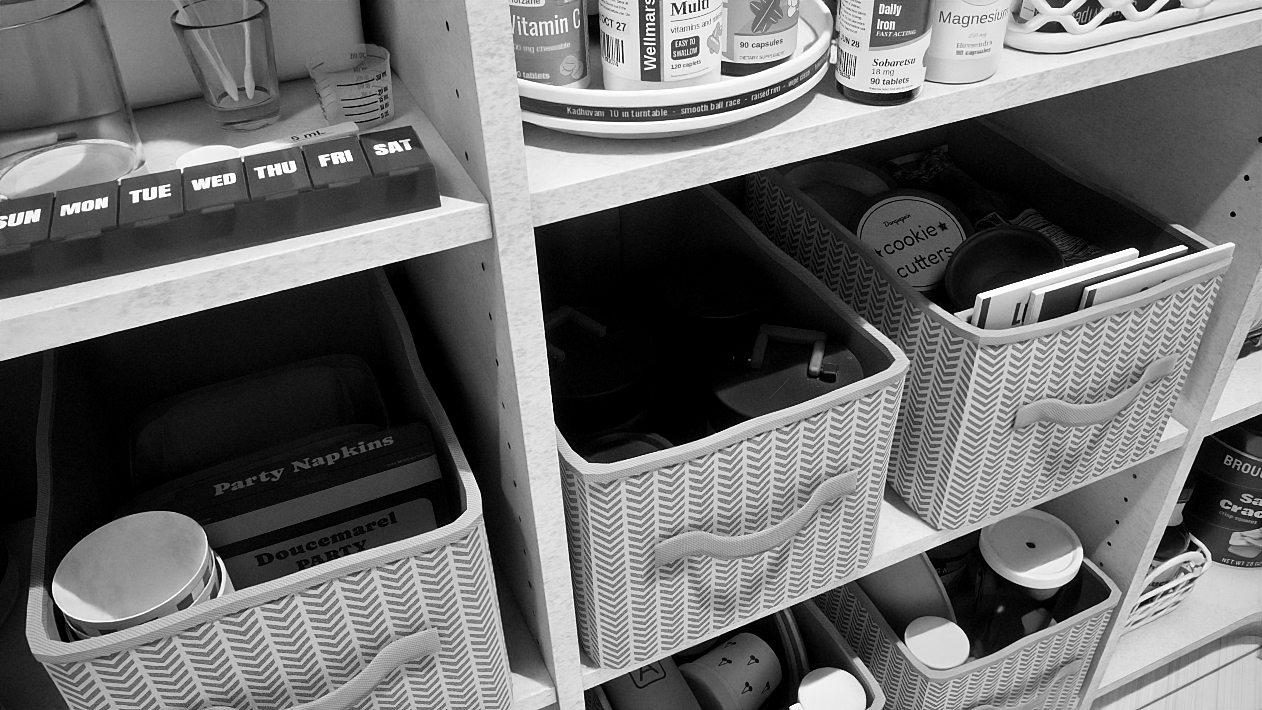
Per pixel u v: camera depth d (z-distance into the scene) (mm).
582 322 746
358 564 546
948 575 1127
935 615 1033
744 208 971
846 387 647
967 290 825
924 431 770
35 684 721
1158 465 935
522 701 698
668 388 956
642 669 938
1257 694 1235
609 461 677
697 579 685
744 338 735
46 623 527
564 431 709
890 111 543
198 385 838
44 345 420
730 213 844
